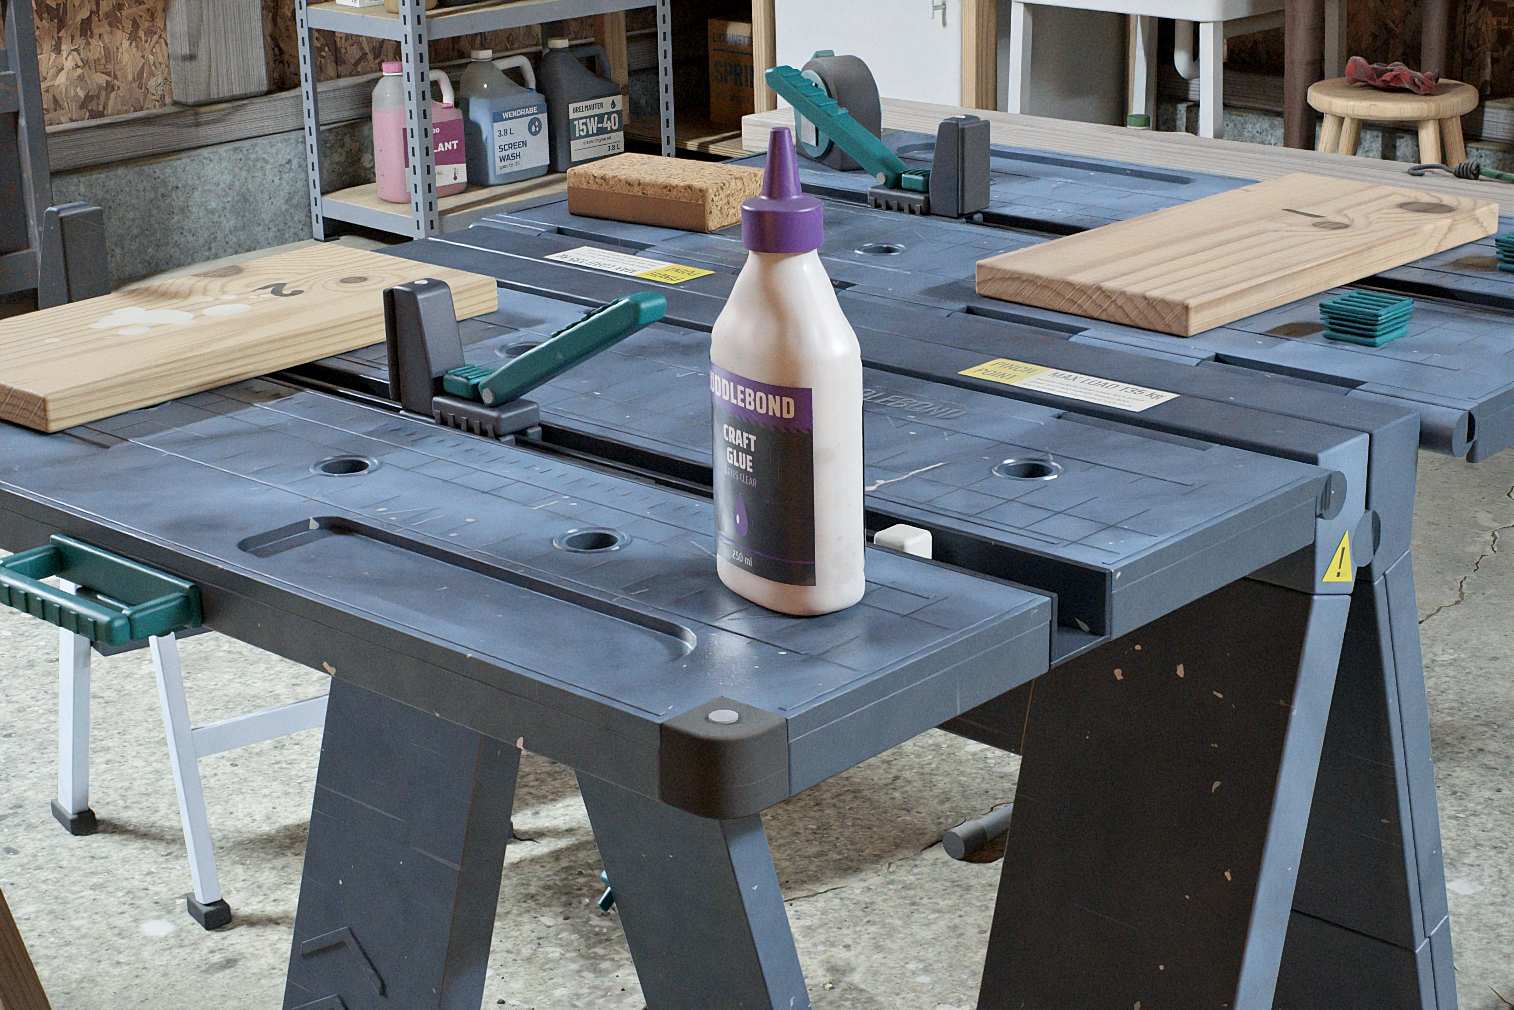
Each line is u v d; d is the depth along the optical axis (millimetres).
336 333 1321
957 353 1305
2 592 1067
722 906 1730
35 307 5179
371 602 992
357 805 1575
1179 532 1044
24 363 1253
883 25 5501
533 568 1022
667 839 1733
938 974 2574
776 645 940
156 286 1393
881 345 1322
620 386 1263
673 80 6370
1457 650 3336
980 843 2814
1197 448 1157
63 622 1039
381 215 5516
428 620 972
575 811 2945
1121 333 1334
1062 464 1132
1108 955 1225
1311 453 1140
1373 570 1194
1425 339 1310
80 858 2861
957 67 5384
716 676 915
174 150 5485
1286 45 4862
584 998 2545
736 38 6096
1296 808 1184
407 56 5316
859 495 960
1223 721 1187
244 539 1065
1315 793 1294
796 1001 1774
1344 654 1232
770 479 952
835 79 1723
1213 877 1189
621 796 1744
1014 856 1261
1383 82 4582
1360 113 4514
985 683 959
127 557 1079
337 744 1588
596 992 2556
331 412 1232
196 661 3399
